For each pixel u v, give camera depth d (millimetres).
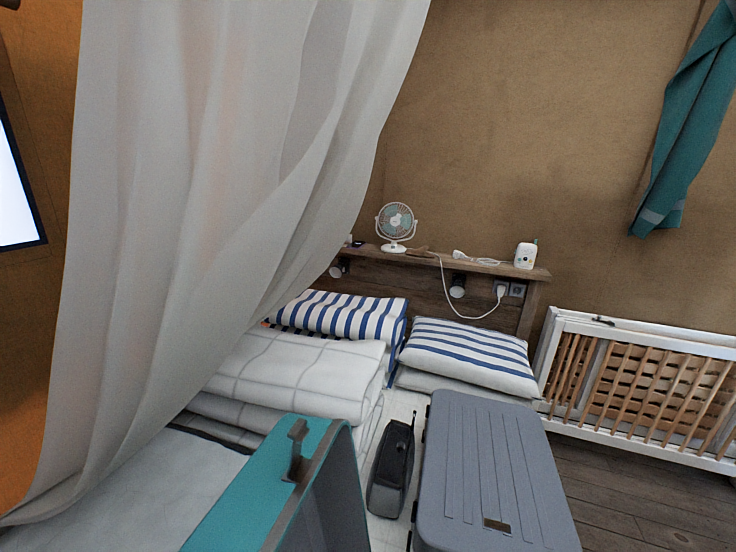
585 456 1705
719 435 1462
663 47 1197
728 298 1421
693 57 1107
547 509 782
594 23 1240
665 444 1492
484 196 1570
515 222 1563
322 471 633
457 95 1450
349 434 576
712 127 1128
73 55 941
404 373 1440
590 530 1355
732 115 1222
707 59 1096
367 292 1836
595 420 1690
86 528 764
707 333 1409
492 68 1386
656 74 1228
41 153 905
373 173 1695
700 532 1372
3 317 879
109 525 773
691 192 1333
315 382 1002
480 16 1341
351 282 1845
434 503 780
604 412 1527
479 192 1572
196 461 943
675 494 1529
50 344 996
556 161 1422
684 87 1155
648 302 1507
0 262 858
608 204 1413
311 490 660
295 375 1030
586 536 1332
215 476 903
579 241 1498
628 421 1616
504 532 725
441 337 1458
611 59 1266
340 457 604
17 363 927
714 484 1591
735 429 1385
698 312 1453
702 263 1394
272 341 1231
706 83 1115
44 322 973
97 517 788
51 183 938
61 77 918
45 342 983
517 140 1446
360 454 1045
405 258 1569
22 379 944
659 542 1326
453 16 1358
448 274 1660
